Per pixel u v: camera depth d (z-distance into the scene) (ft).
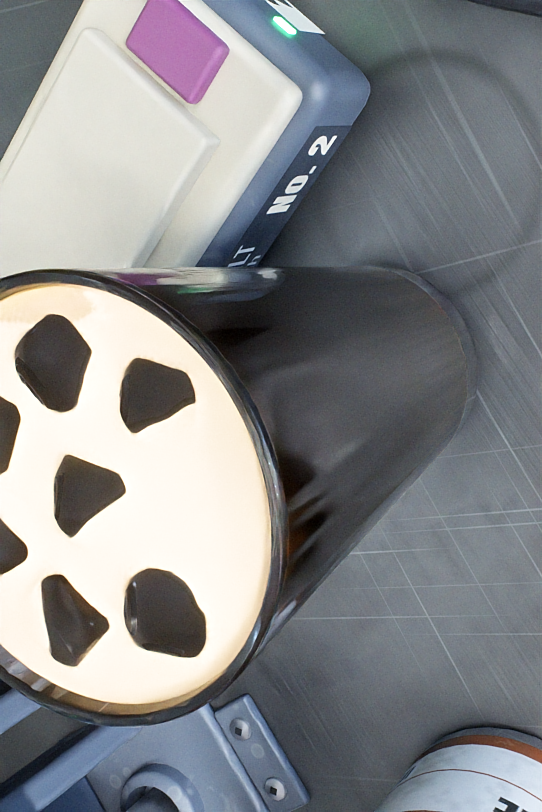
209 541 0.718
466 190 1.098
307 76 1.031
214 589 0.723
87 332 0.728
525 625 1.158
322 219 1.171
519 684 1.174
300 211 1.180
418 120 1.106
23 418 0.765
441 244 1.119
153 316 0.704
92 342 0.728
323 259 1.179
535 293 1.087
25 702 1.269
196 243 1.083
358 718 1.269
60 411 0.747
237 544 0.709
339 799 1.301
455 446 1.154
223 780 1.346
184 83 1.030
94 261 1.100
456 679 1.205
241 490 0.700
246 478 0.696
